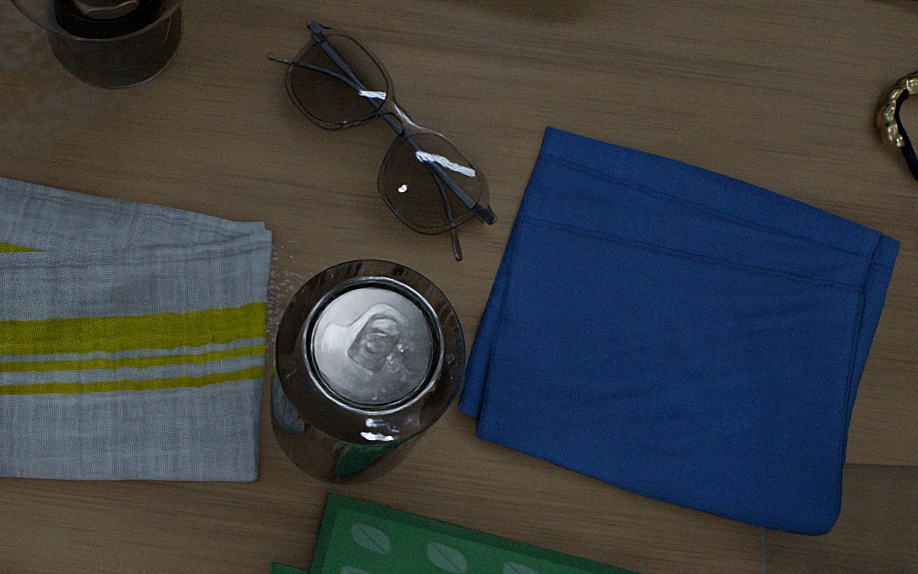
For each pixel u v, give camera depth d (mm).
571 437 720
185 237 738
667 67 765
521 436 719
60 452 713
